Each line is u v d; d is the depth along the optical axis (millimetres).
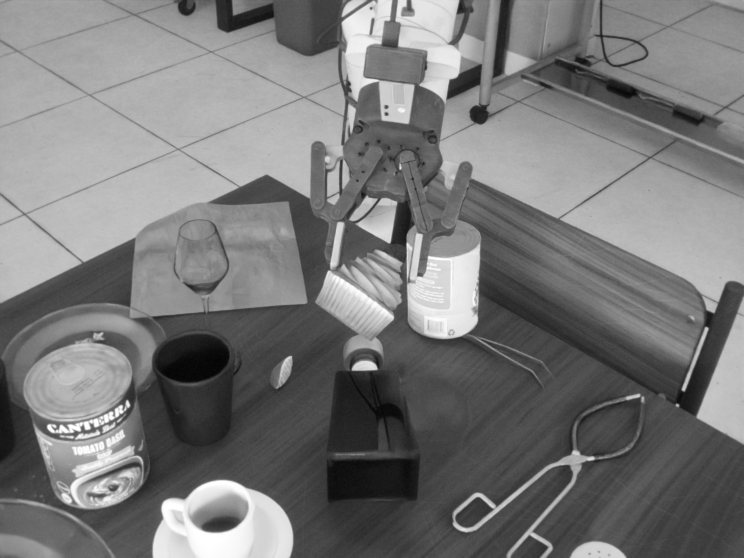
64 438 714
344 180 2651
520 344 958
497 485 805
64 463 733
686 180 2719
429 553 745
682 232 2492
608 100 2899
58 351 761
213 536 684
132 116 2931
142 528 754
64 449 722
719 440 856
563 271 1027
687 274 2337
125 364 753
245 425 853
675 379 971
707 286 2298
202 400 786
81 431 710
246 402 877
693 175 2745
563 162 2778
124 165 2682
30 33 3464
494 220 1071
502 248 1075
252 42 3437
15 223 2423
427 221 736
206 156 2738
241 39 3458
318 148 752
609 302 999
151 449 824
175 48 3375
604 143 2885
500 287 1094
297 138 2844
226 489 729
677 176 2736
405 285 1033
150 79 3156
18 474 794
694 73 3351
